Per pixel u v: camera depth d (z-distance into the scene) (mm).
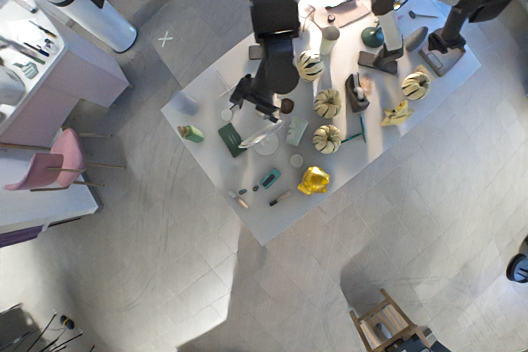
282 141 732
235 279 1564
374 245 1492
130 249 1603
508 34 1306
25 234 953
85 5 914
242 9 1437
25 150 1054
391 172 1455
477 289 1463
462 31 1335
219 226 1545
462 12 324
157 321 1635
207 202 1539
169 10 1465
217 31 1458
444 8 1331
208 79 733
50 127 1098
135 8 1477
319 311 1545
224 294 1577
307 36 704
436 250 1467
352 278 1516
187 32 1470
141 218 1578
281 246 1529
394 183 1458
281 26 244
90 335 1722
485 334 1481
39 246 1695
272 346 1587
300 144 730
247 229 1535
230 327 1594
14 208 837
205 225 1550
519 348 1470
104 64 1166
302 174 735
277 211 748
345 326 1542
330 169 729
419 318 1507
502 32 1308
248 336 1591
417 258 1479
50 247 1680
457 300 1479
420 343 907
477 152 1401
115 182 1574
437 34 444
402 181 1454
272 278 1547
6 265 1747
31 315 1771
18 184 753
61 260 1677
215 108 738
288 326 1567
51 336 1772
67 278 1687
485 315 1471
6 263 1746
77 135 1138
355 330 1541
